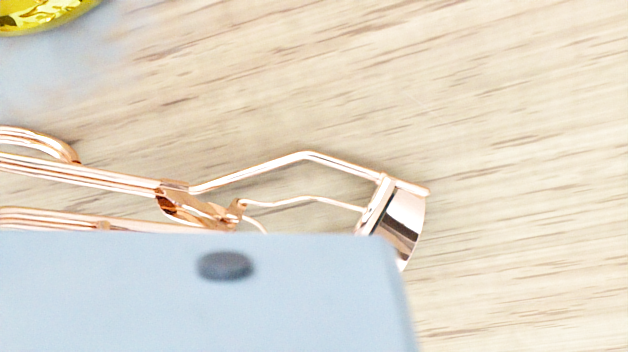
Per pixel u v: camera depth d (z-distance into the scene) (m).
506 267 0.182
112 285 0.075
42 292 0.075
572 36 0.149
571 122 0.159
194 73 0.171
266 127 0.175
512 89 0.158
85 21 0.170
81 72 0.178
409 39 0.157
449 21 0.153
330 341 0.060
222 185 0.179
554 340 0.191
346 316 0.064
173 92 0.175
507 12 0.149
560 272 0.179
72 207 0.201
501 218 0.175
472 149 0.167
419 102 0.164
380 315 0.064
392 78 0.162
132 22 0.168
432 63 0.158
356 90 0.165
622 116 0.156
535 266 0.180
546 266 0.179
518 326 0.191
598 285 0.179
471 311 0.191
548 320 0.188
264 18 0.161
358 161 0.175
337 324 0.063
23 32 0.167
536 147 0.164
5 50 0.178
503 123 0.162
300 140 0.175
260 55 0.166
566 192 0.168
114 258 0.082
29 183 0.199
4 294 0.075
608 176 0.164
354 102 0.167
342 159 0.172
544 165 0.165
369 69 0.162
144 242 0.086
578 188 0.167
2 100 0.186
